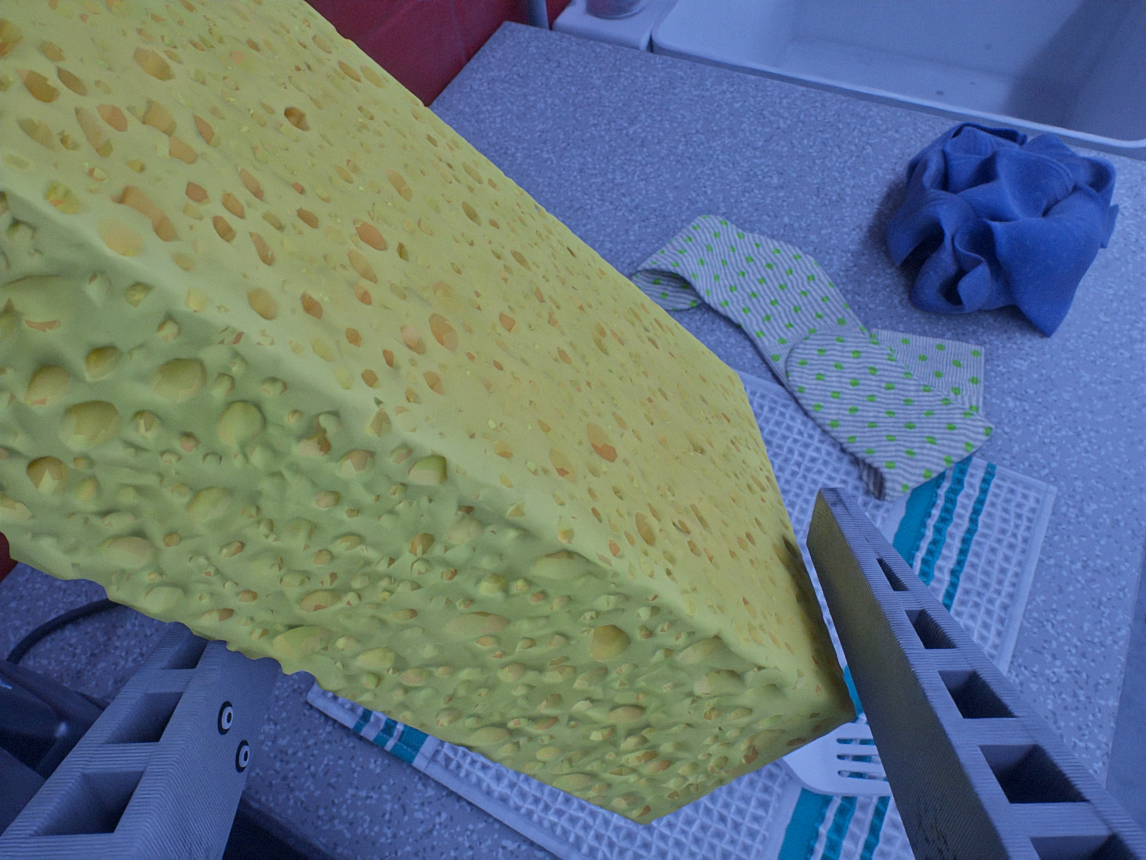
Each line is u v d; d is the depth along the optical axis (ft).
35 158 0.194
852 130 2.130
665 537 0.313
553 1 2.798
